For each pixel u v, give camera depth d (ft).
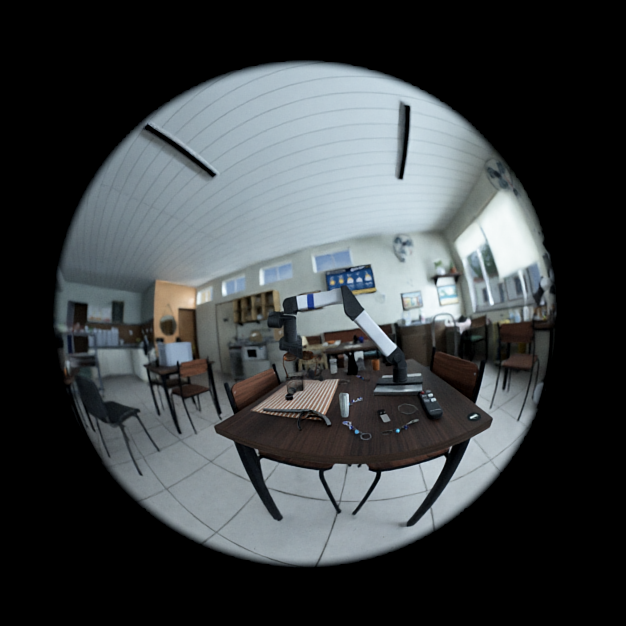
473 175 2.236
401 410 1.200
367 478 1.931
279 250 11.086
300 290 11.347
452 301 7.730
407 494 1.089
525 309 1.468
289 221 7.860
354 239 10.298
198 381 10.320
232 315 13.265
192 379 10.751
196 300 15.329
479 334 5.768
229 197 5.220
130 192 2.168
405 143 2.467
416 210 6.503
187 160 2.582
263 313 11.129
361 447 0.853
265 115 1.883
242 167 3.847
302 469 2.571
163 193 3.404
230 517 0.873
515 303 2.574
